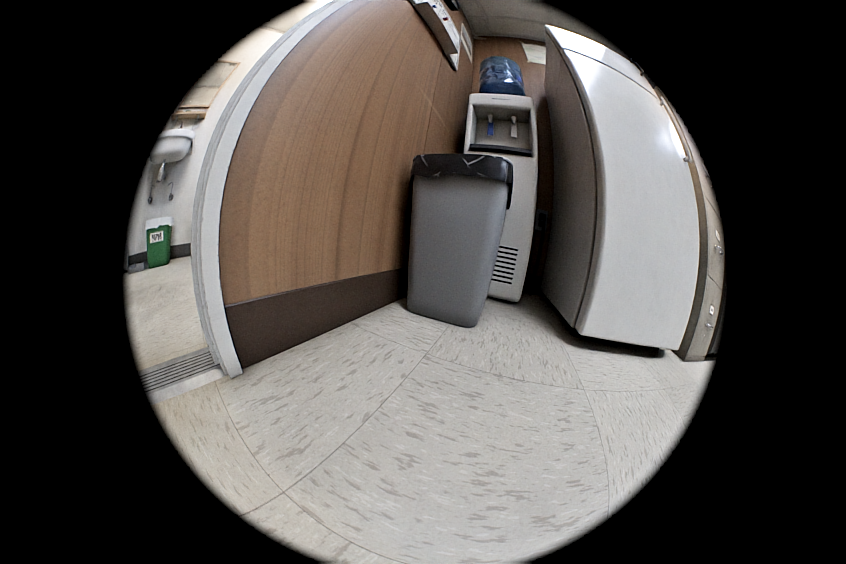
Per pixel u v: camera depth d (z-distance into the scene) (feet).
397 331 1.275
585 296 1.172
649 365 0.687
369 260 1.371
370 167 1.117
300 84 0.413
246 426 0.293
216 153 0.249
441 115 1.833
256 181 0.495
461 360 1.025
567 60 0.544
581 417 0.508
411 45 0.816
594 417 0.476
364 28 0.366
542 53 1.553
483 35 1.926
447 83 1.709
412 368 0.906
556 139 2.058
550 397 0.692
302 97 0.475
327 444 0.393
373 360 0.918
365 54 0.573
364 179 1.105
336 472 0.301
